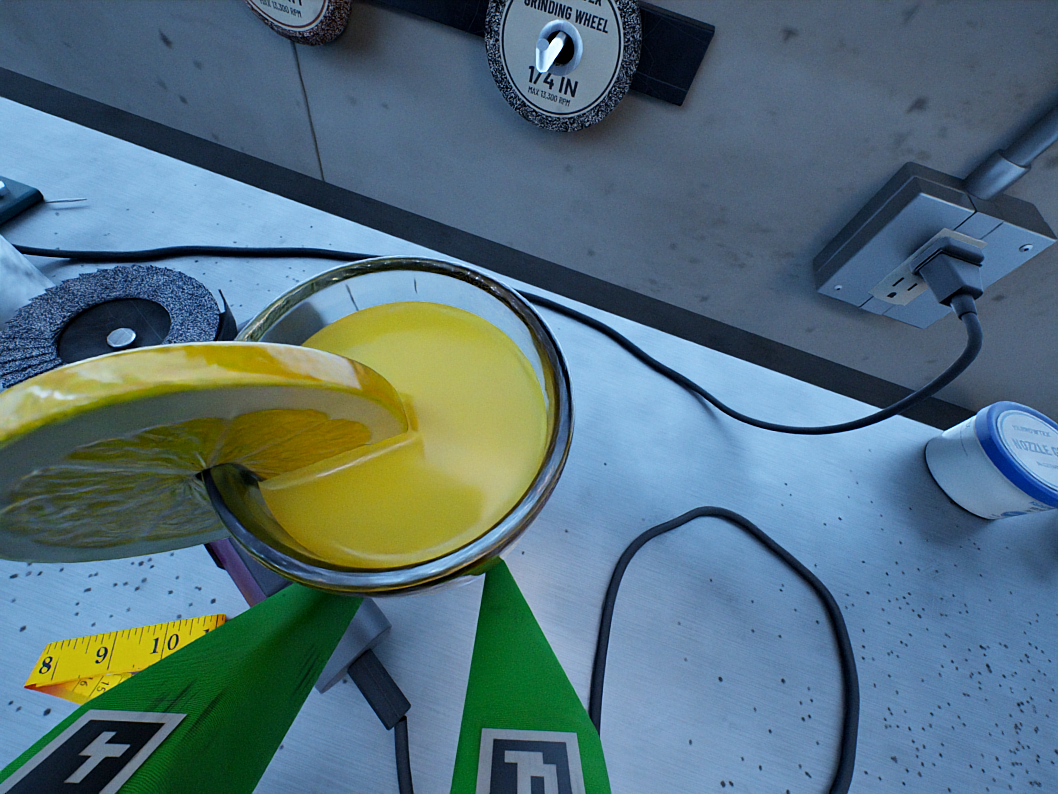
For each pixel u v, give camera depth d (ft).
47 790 0.201
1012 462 1.247
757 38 1.006
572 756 0.235
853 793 0.952
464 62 1.224
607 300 1.632
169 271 1.017
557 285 1.627
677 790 0.900
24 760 0.216
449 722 0.893
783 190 1.246
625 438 1.327
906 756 1.008
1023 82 0.938
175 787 0.222
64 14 1.463
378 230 1.612
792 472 1.370
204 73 1.485
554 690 0.284
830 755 0.982
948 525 1.369
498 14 1.018
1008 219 1.027
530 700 0.274
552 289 1.611
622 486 1.241
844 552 1.255
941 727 1.054
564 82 1.087
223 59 1.425
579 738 0.248
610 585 1.075
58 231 1.358
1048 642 1.220
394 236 1.610
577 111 1.130
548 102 1.133
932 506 1.397
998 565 1.324
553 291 1.606
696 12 1.001
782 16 0.965
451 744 0.875
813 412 1.519
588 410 1.357
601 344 1.511
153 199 1.497
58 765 0.213
